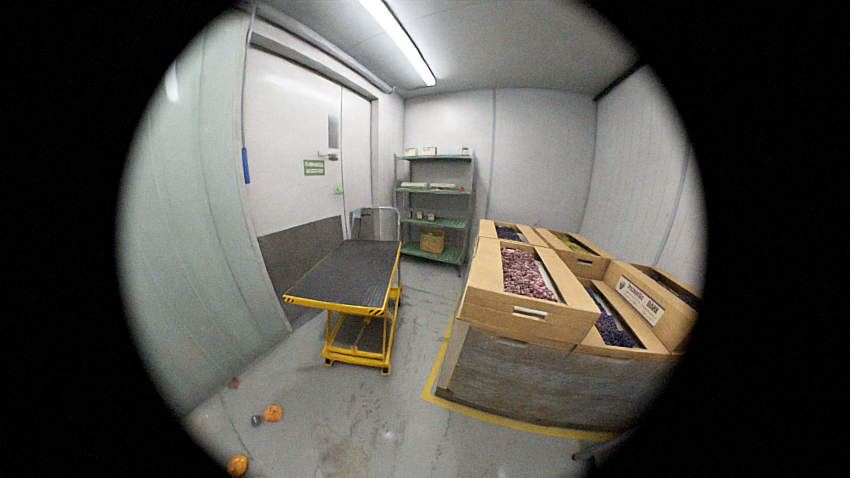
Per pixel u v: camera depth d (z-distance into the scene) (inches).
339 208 57.72
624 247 29.72
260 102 25.12
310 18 20.29
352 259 35.97
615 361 10.46
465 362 20.86
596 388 11.96
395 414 23.68
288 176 37.83
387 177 75.13
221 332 21.18
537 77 39.76
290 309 43.50
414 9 21.65
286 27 18.32
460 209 80.55
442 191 65.46
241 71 16.78
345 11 20.60
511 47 29.66
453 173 76.42
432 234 79.81
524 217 67.61
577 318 11.98
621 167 30.69
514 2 15.46
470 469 13.75
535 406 17.68
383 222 78.98
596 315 10.83
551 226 62.77
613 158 33.89
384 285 27.18
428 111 70.77
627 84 19.99
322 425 19.76
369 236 77.38
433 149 64.68
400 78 53.98
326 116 43.02
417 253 80.58
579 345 12.52
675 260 13.66
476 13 20.95
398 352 38.26
